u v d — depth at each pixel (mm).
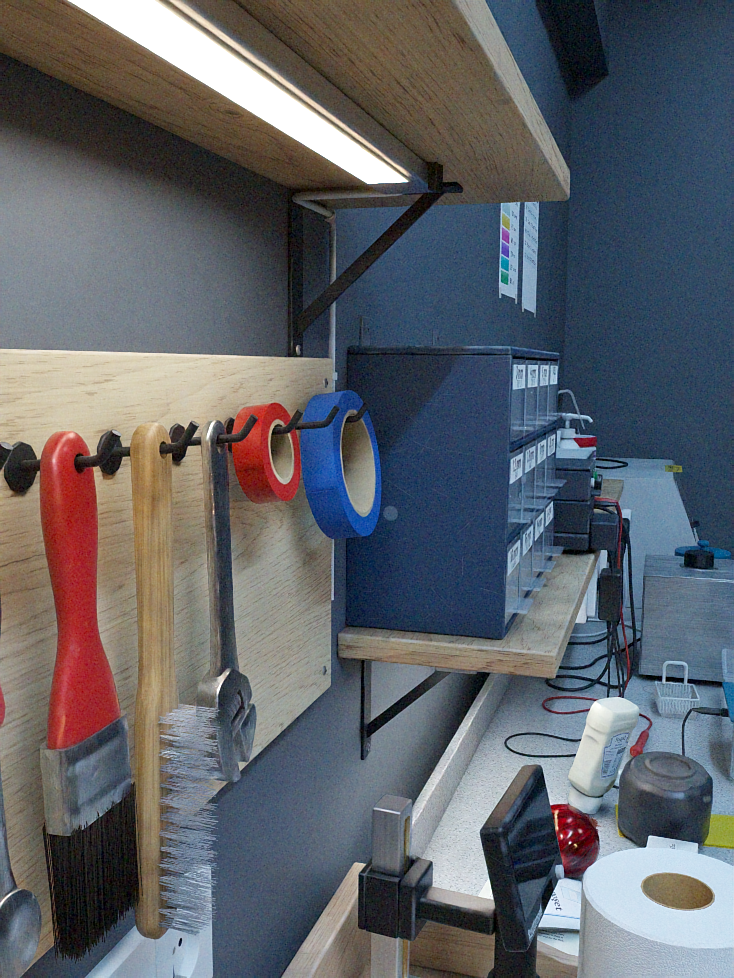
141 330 540
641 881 609
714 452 2663
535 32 1936
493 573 874
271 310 716
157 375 528
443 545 884
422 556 891
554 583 1113
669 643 1751
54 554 401
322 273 816
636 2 2583
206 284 613
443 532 883
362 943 870
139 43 358
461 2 364
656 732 1522
